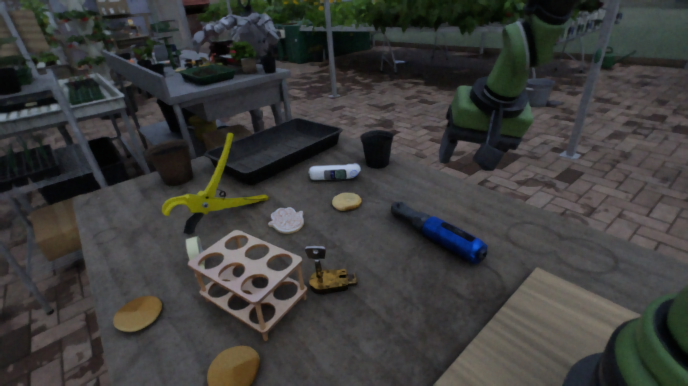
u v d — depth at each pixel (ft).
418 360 1.497
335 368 1.495
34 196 9.146
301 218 2.466
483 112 1.402
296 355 1.564
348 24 18.652
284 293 1.897
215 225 2.530
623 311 1.583
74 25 13.784
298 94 16.277
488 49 21.185
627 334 0.992
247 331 1.699
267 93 6.787
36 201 8.894
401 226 2.339
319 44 23.703
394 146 10.090
